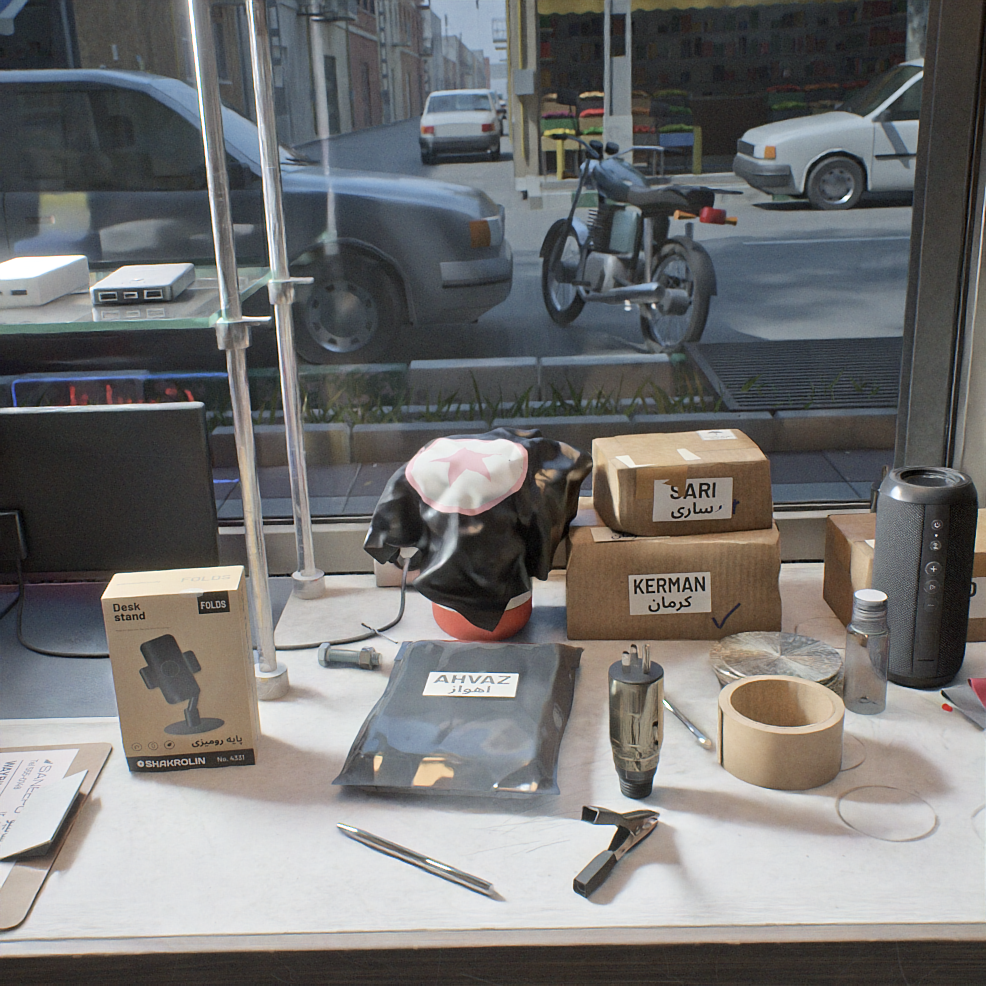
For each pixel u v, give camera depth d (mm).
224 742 941
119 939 758
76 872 826
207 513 1199
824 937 737
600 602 1129
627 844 817
